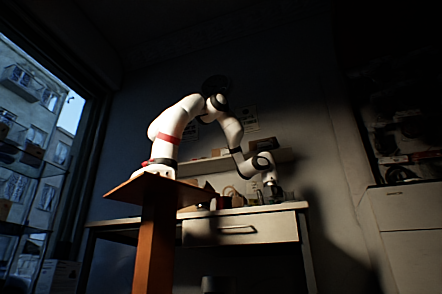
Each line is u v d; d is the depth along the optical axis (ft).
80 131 9.598
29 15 6.851
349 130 5.934
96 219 7.492
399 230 3.601
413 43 6.232
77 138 9.477
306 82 7.010
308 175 5.880
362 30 6.537
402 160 5.123
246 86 7.700
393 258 3.475
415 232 3.516
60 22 7.571
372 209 3.872
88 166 8.363
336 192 5.507
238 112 7.370
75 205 7.961
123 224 4.716
